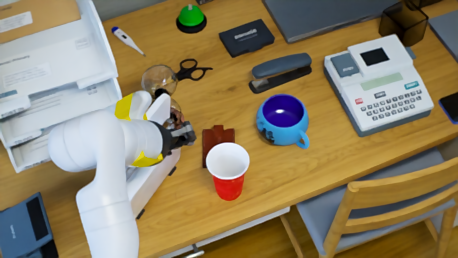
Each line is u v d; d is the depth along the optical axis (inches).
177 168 55.79
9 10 55.70
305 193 54.16
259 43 62.43
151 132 41.63
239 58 62.36
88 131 35.31
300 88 60.21
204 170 55.62
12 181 55.38
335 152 56.30
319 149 56.51
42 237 49.41
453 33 62.49
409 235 83.62
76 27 54.46
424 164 68.07
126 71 61.82
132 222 36.07
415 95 57.04
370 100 56.62
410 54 58.71
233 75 61.23
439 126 57.53
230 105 59.32
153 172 50.95
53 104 54.49
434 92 59.66
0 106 50.05
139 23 65.24
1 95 50.54
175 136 44.44
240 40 62.67
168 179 55.21
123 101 42.57
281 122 57.87
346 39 63.45
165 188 54.73
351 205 53.79
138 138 39.91
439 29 62.80
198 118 58.61
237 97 59.80
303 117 55.33
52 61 52.36
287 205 54.33
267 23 64.81
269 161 55.96
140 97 42.40
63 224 53.02
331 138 57.10
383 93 56.78
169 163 53.75
